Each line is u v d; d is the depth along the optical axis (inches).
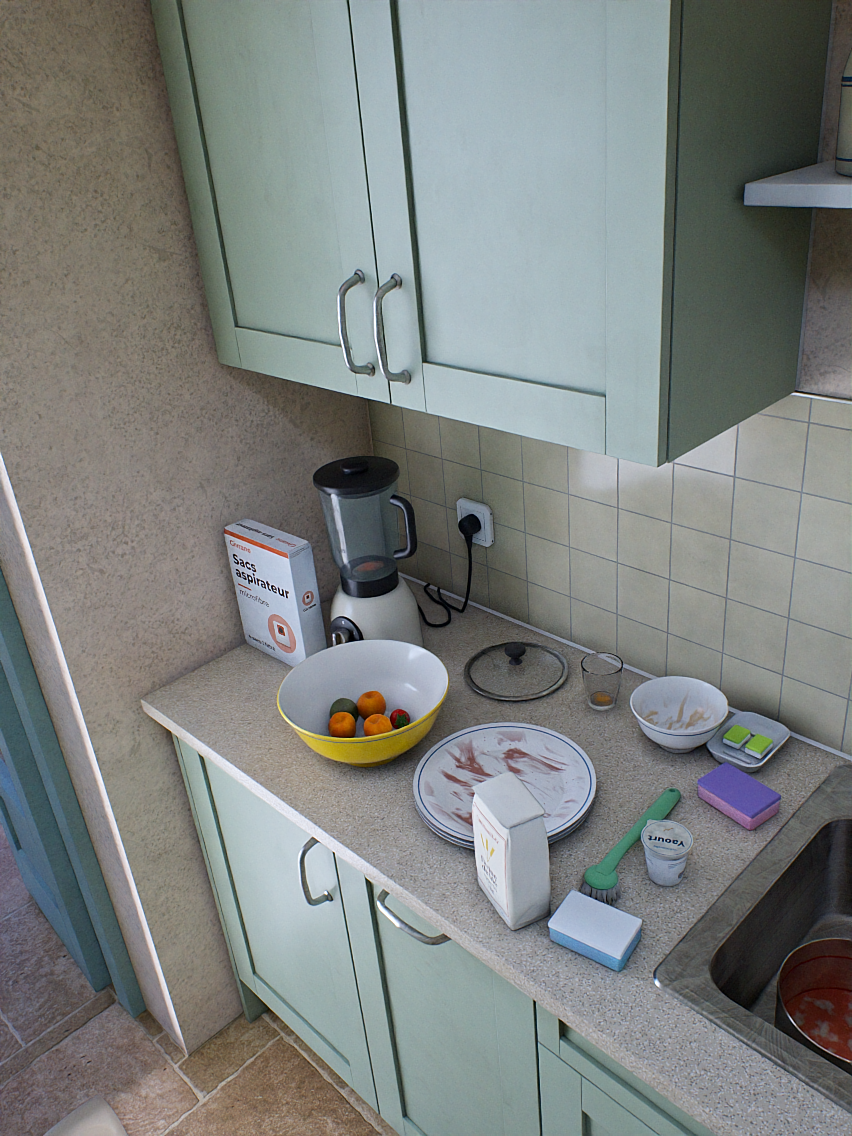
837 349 47.30
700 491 55.86
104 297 58.59
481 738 58.11
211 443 66.90
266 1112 77.22
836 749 55.98
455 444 69.57
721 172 38.73
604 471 60.48
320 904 62.57
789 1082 38.70
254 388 68.15
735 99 37.99
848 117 37.46
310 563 65.57
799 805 52.51
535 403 45.41
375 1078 67.60
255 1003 84.33
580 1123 48.99
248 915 74.70
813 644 54.35
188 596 69.12
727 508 54.98
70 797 74.94
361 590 65.29
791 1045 40.00
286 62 49.08
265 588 67.58
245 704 65.80
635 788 54.88
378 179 47.14
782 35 39.10
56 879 82.03
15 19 50.96
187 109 56.10
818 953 48.51
